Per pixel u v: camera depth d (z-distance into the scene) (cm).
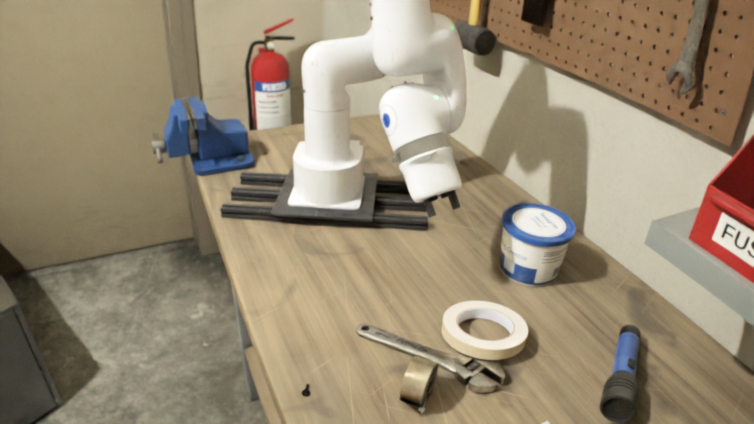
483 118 120.5
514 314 74.5
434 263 87.9
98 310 201.6
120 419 158.8
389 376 66.9
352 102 192.9
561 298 80.9
